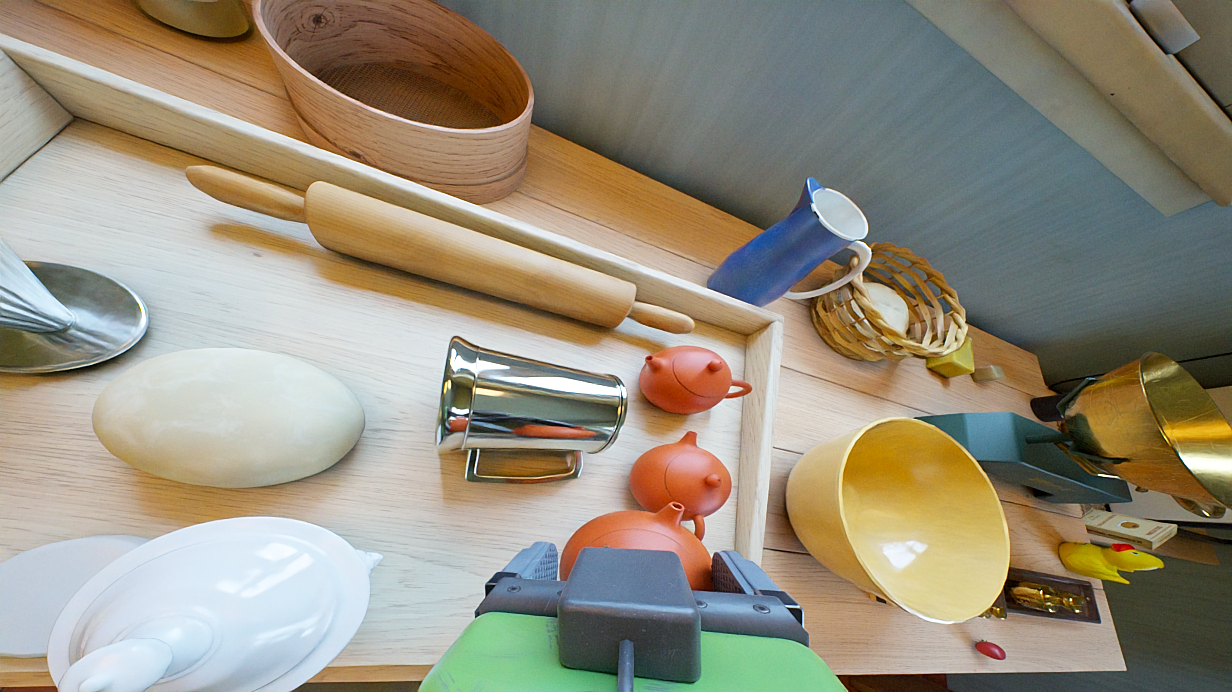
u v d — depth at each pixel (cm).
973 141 37.3
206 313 22.9
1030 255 50.0
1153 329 61.1
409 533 23.4
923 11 28.8
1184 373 36.5
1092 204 41.9
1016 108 34.1
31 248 20.8
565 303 28.6
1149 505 68.8
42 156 22.2
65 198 22.0
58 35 26.2
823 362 46.8
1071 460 45.3
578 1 31.1
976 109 34.6
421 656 21.8
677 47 33.2
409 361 26.5
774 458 39.1
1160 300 54.7
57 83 21.2
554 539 26.5
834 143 39.4
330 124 27.1
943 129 36.6
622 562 9.1
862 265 34.1
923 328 58.4
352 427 21.1
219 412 16.3
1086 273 51.7
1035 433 43.9
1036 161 38.3
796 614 10.2
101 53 26.9
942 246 50.6
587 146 43.7
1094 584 54.7
